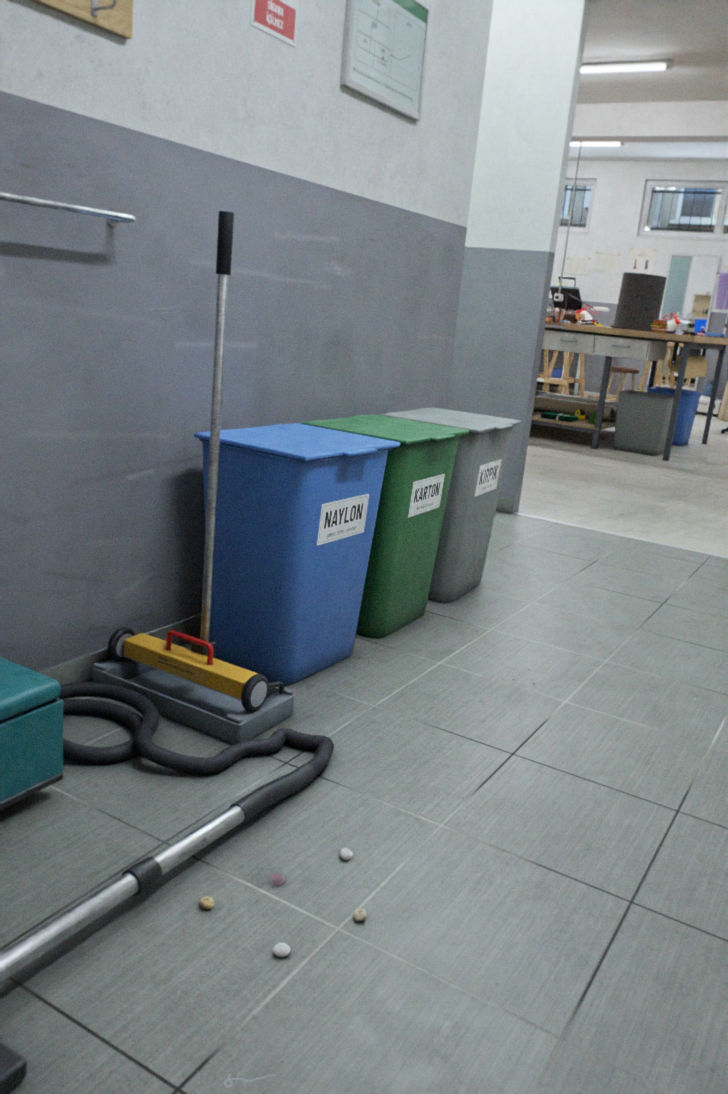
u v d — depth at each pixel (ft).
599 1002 4.062
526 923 4.545
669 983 4.224
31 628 6.187
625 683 7.747
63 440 6.078
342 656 7.616
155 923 4.286
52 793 5.273
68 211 5.458
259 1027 3.739
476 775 5.956
